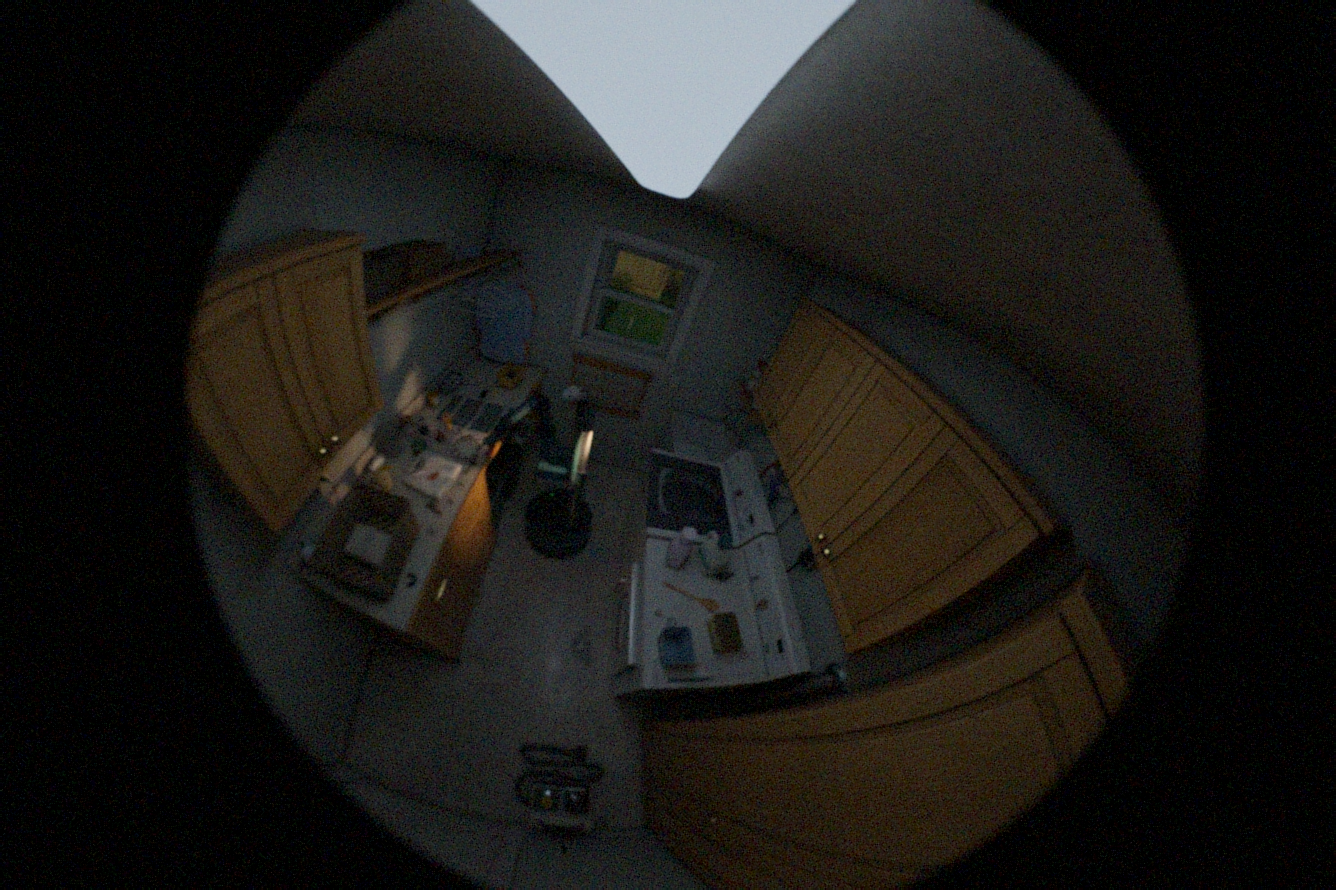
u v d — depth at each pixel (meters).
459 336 1.740
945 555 0.534
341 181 0.405
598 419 2.662
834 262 1.373
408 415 1.265
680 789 0.697
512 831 0.465
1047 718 0.101
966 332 0.835
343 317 0.513
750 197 0.776
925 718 0.251
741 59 0.098
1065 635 0.137
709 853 0.378
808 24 0.061
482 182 1.247
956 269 0.389
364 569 0.712
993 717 0.163
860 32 0.072
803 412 1.284
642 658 1.016
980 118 0.083
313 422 0.469
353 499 0.776
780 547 1.668
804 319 1.454
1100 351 0.178
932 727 0.230
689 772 0.707
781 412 1.460
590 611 1.810
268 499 0.299
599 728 1.202
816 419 1.184
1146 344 0.086
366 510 0.861
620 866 0.385
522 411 1.416
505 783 0.721
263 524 0.277
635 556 1.651
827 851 0.190
